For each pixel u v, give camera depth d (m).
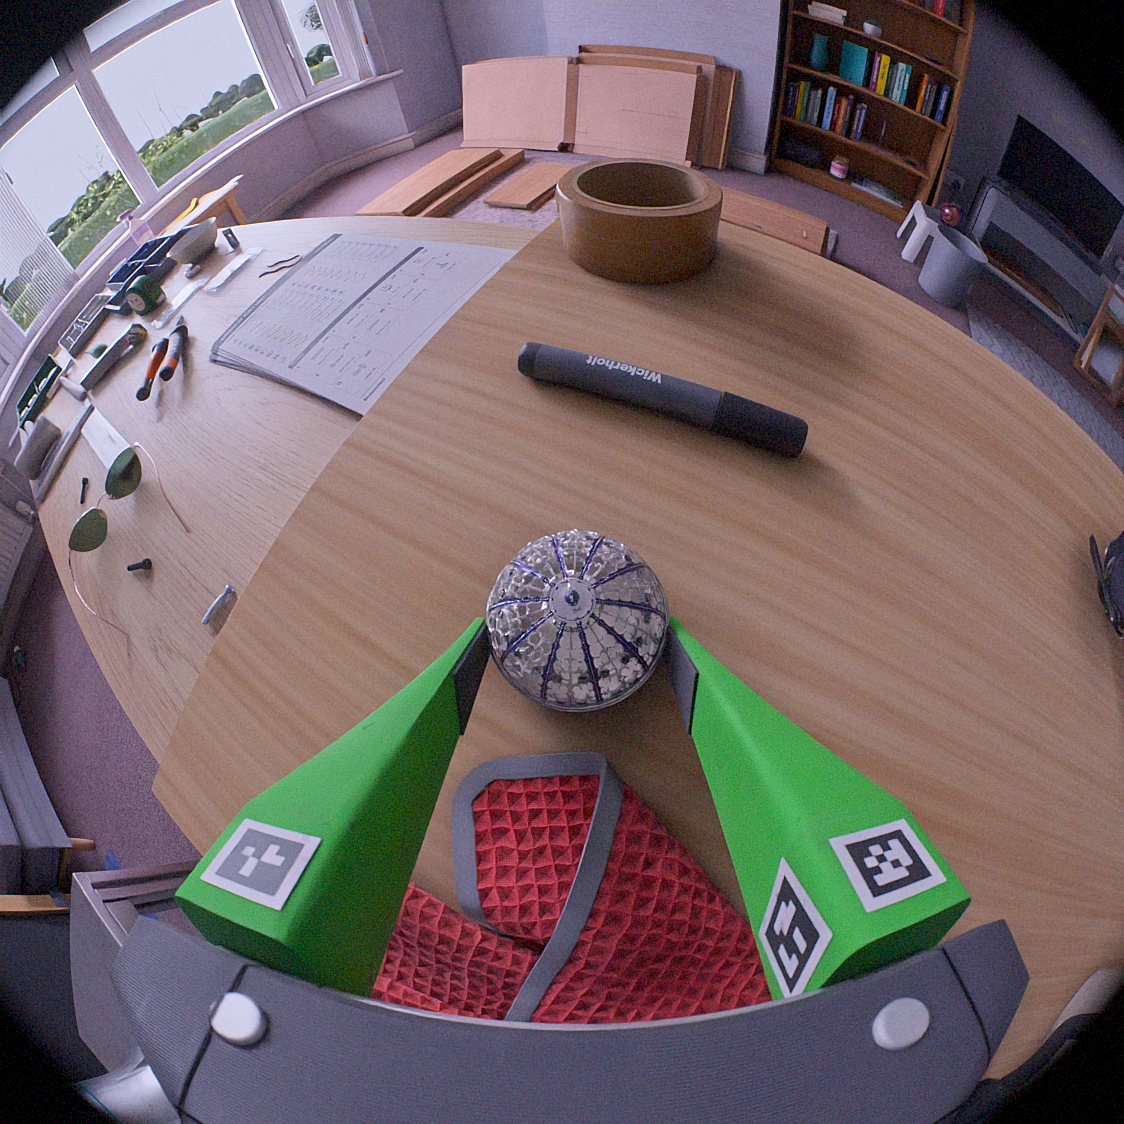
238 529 0.306
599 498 0.191
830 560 0.171
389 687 0.171
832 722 0.149
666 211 0.195
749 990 0.101
